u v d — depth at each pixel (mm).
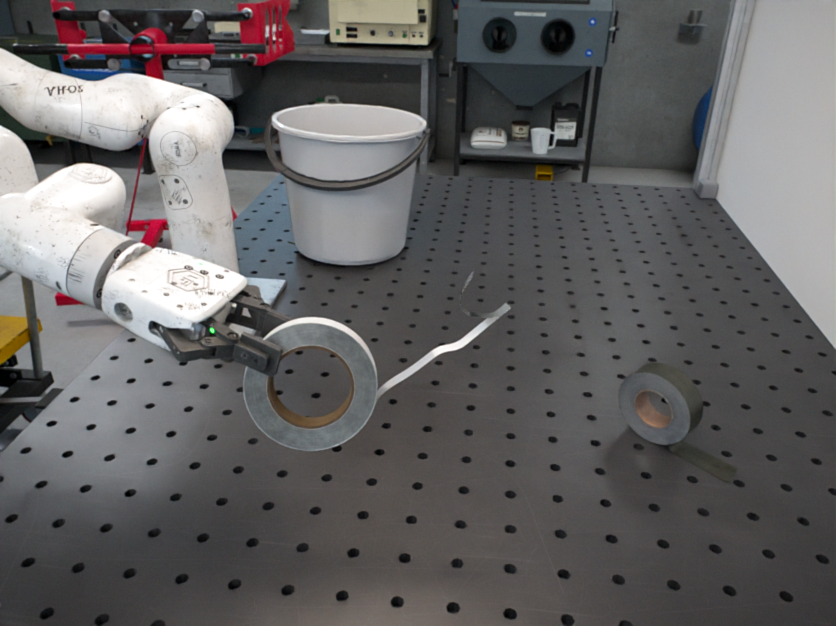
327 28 4710
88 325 2825
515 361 983
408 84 4828
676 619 612
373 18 4007
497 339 1037
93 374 937
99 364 959
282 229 1414
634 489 757
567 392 918
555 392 917
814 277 1109
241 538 686
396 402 899
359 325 1068
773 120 1318
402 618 608
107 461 794
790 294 1188
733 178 1519
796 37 1239
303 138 1135
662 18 4454
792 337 1057
